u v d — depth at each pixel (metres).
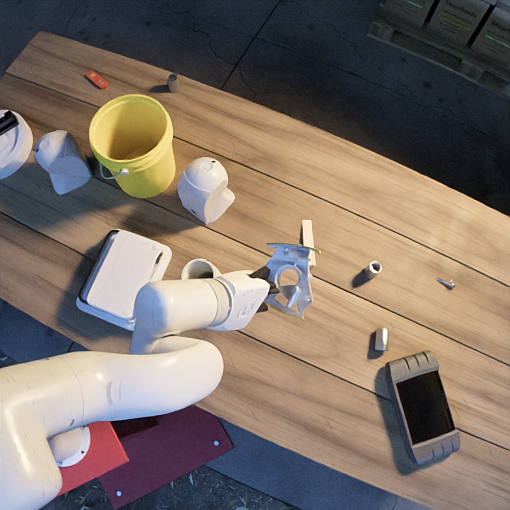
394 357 0.959
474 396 0.935
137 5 2.279
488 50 2.030
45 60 1.180
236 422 0.910
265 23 2.253
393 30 2.134
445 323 0.984
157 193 1.046
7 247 1.008
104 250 0.993
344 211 1.059
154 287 0.574
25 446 0.358
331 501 1.578
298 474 1.607
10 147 1.052
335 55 2.196
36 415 0.388
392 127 2.072
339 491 1.590
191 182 0.920
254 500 1.575
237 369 0.943
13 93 1.144
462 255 1.034
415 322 0.988
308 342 0.964
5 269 0.992
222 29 2.229
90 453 0.874
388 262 1.024
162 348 0.572
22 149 1.047
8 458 0.342
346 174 1.088
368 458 0.893
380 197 1.072
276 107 2.082
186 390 0.514
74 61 1.178
